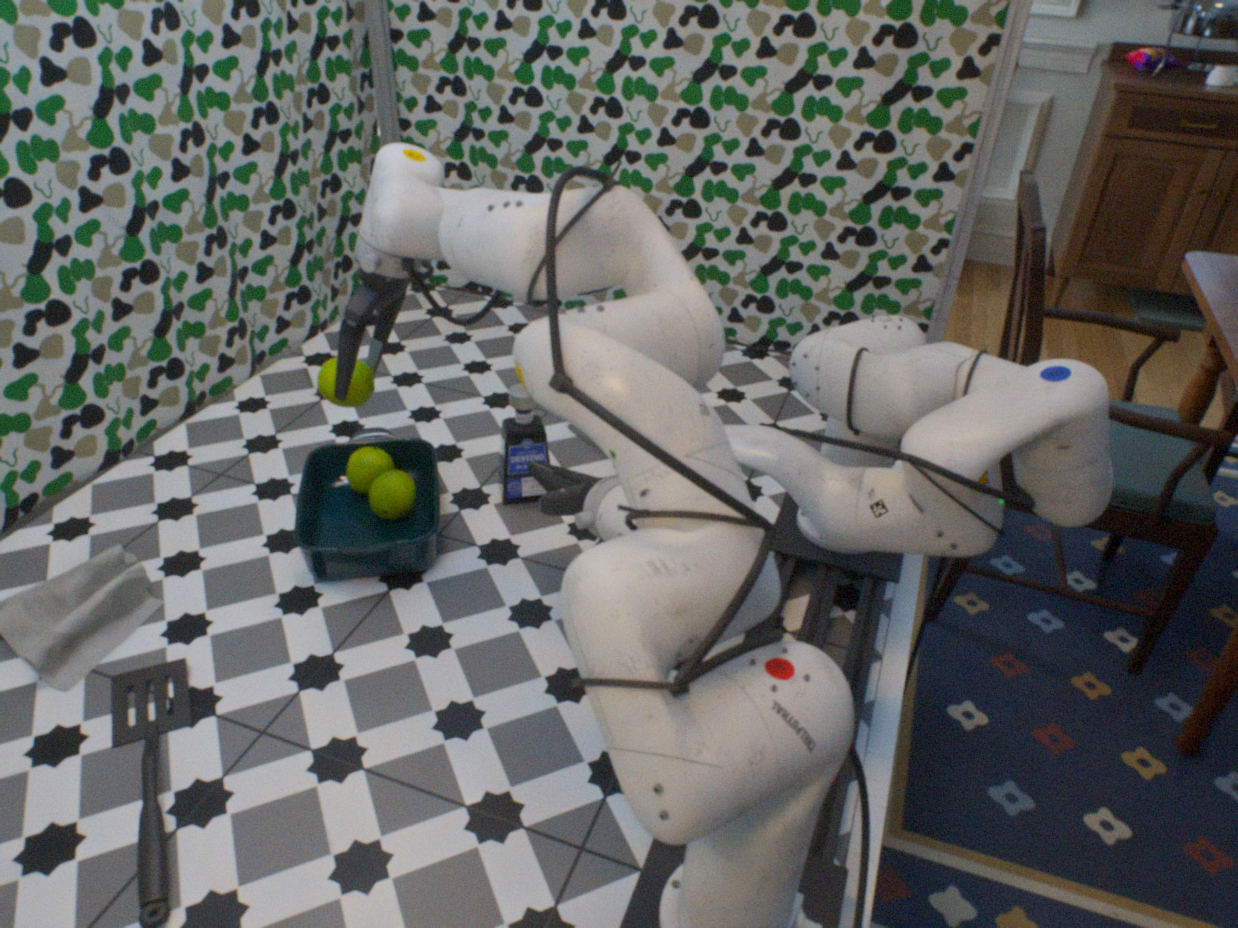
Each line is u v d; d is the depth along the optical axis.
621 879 0.858
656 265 0.741
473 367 1.695
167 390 1.460
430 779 0.942
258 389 1.595
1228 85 3.274
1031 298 1.714
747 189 1.662
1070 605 2.252
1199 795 1.798
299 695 1.028
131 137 1.291
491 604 1.164
